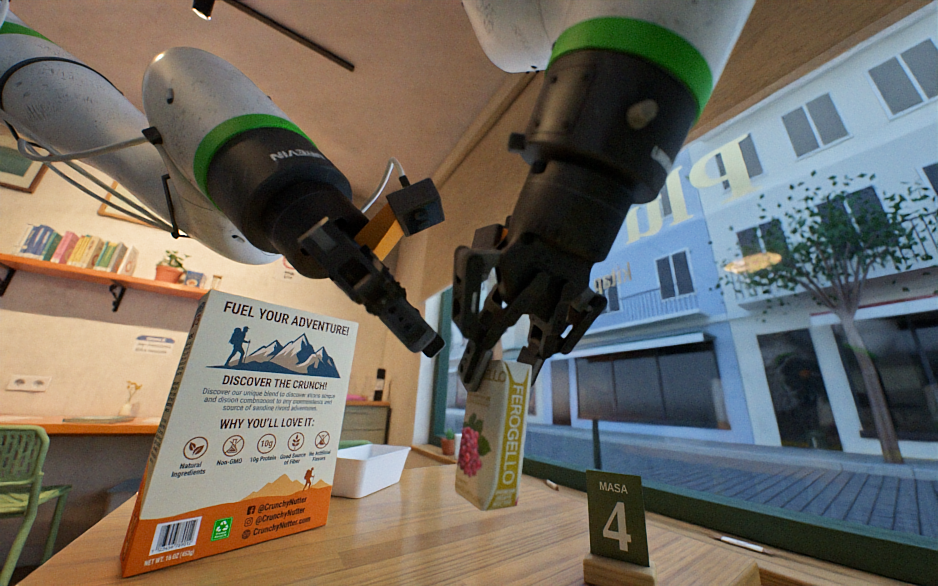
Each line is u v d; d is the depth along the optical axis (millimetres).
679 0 139
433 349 276
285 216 226
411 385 2078
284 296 2413
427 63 1774
